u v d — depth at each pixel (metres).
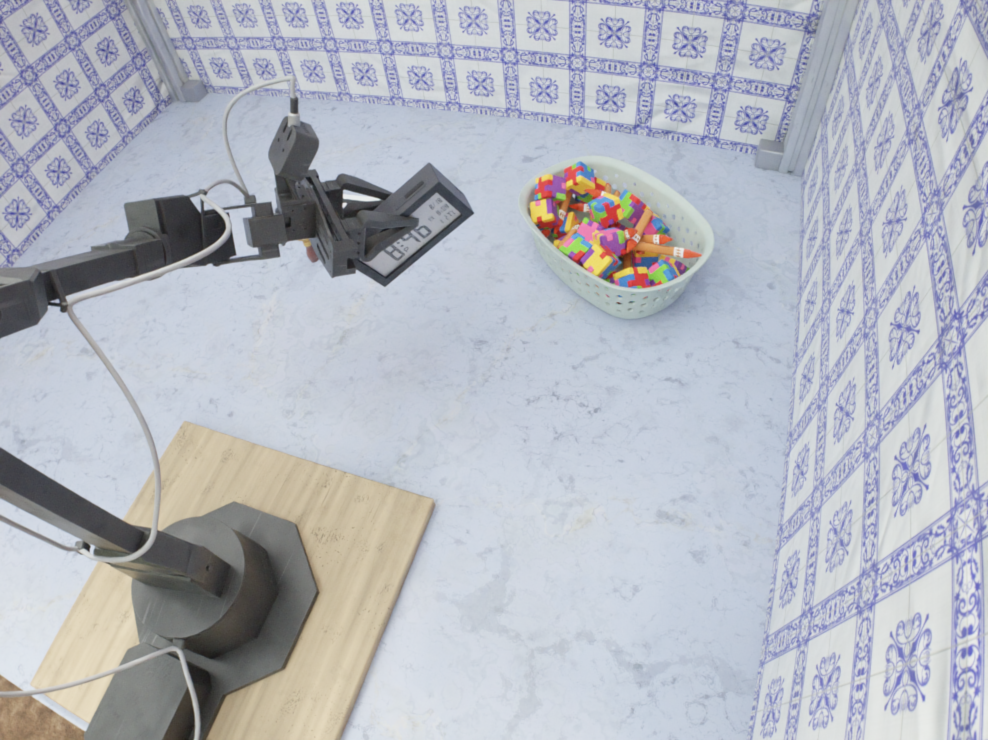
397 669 0.597
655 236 0.777
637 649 0.590
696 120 0.987
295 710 0.565
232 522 0.673
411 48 1.047
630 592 0.622
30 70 0.940
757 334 0.790
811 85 0.829
